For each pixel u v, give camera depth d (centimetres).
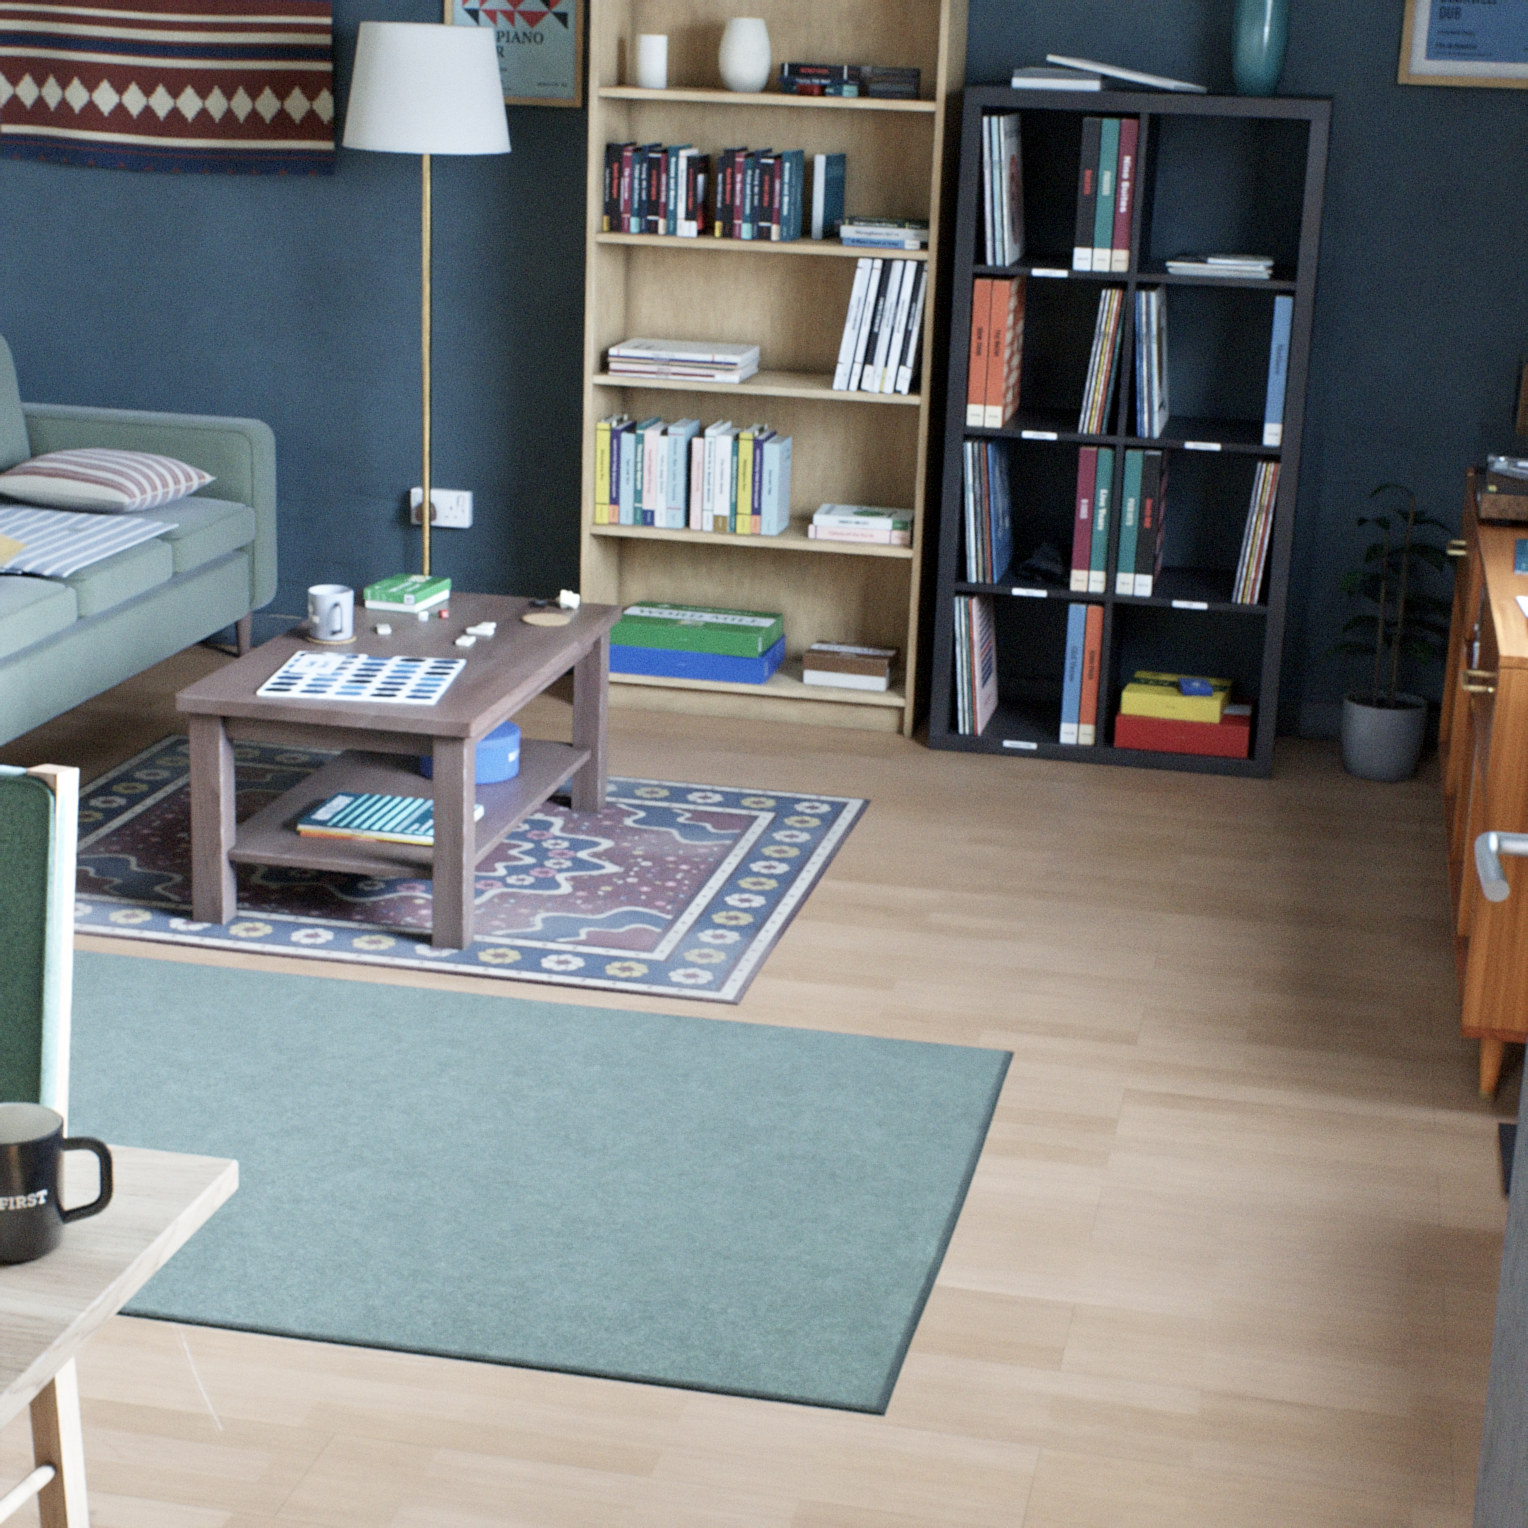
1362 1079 450.1
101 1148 206.4
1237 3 599.9
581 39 651.5
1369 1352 358.9
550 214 665.6
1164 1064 453.3
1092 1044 460.8
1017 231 624.0
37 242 694.9
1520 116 614.3
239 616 677.0
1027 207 641.6
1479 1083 444.4
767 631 658.8
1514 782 421.9
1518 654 417.2
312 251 680.4
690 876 538.2
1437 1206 403.4
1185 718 628.2
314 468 694.8
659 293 662.2
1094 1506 319.8
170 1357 346.3
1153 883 546.2
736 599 677.7
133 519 633.5
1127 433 615.0
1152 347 605.2
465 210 669.7
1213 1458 331.3
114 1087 427.2
